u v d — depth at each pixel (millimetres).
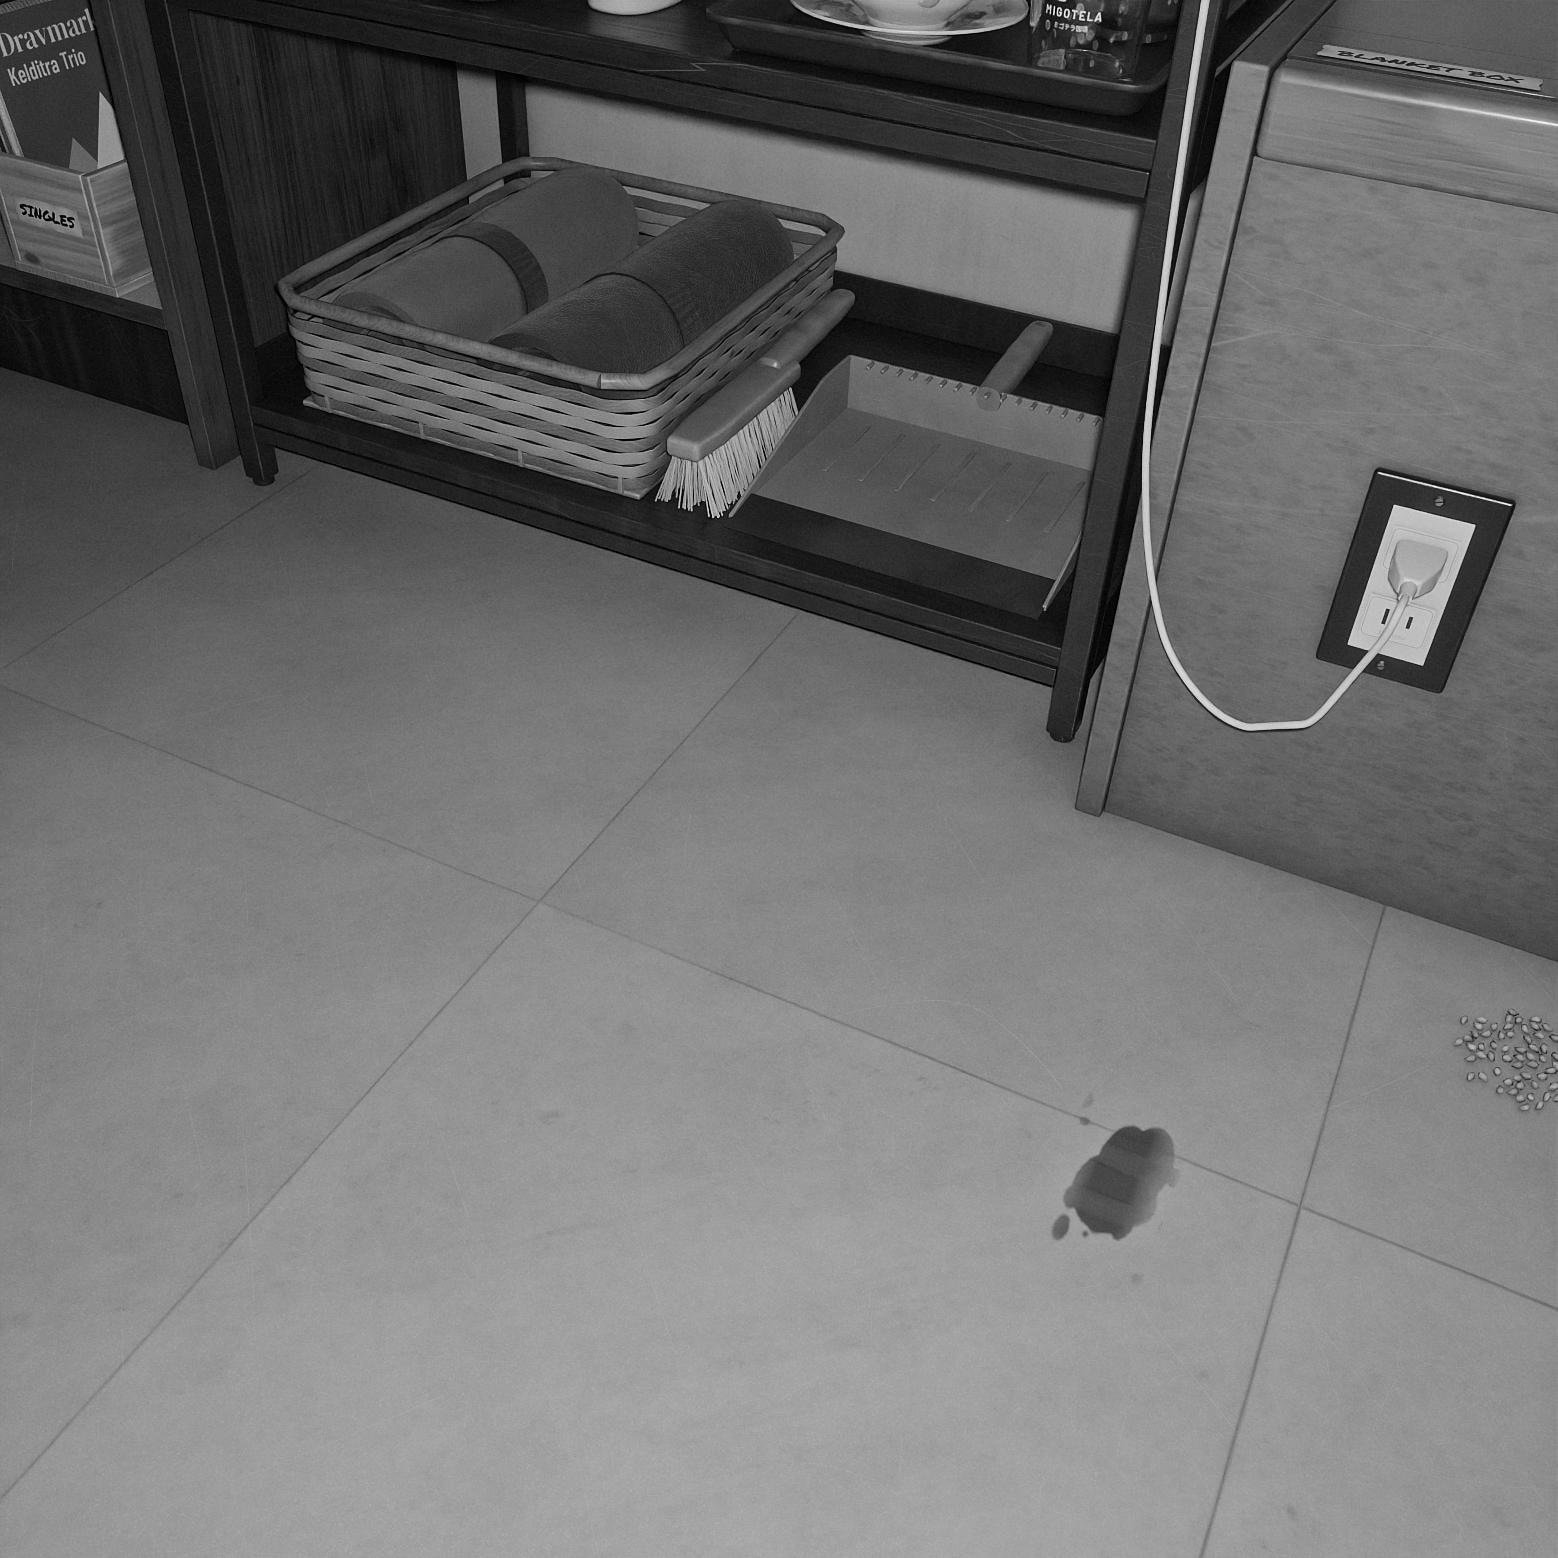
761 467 1148
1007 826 991
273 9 1003
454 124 1438
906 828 986
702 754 1035
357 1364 694
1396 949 919
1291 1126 816
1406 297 741
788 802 1001
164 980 864
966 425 1222
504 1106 806
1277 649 880
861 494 1152
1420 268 730
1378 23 769
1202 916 934
